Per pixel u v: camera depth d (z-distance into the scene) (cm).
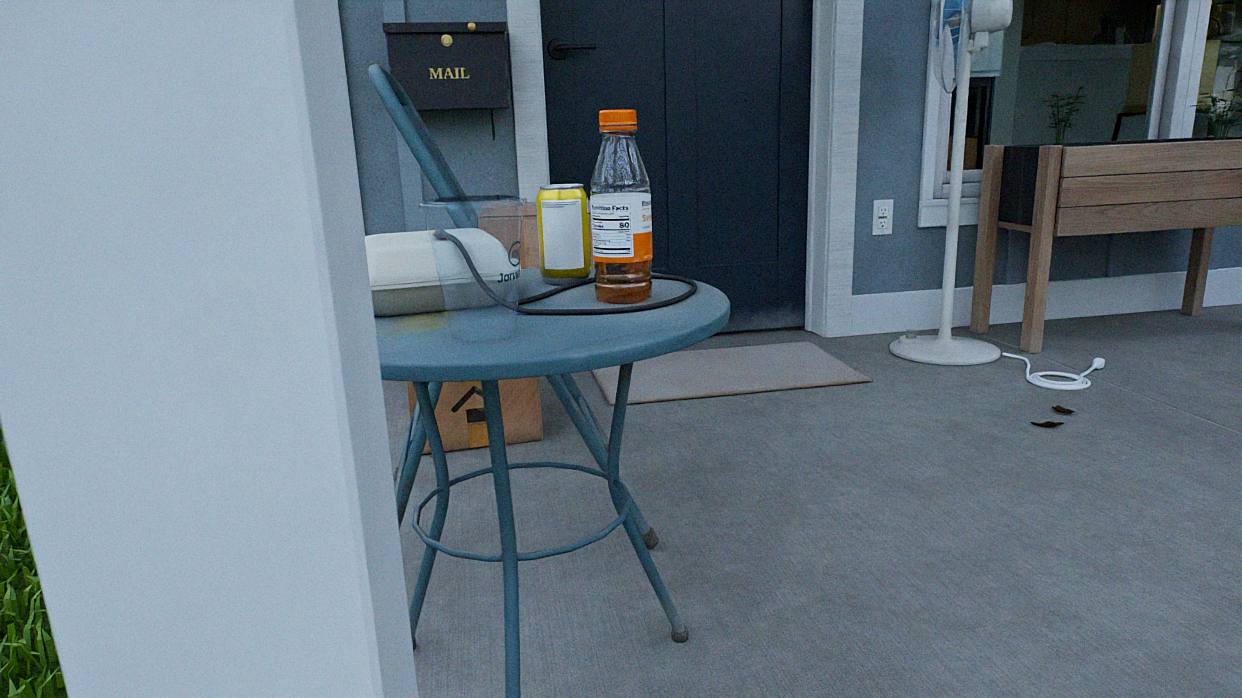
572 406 132.6
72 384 34.7
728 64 266.2
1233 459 171.5
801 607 123.8
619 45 258.4
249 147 33.7
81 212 33.1
